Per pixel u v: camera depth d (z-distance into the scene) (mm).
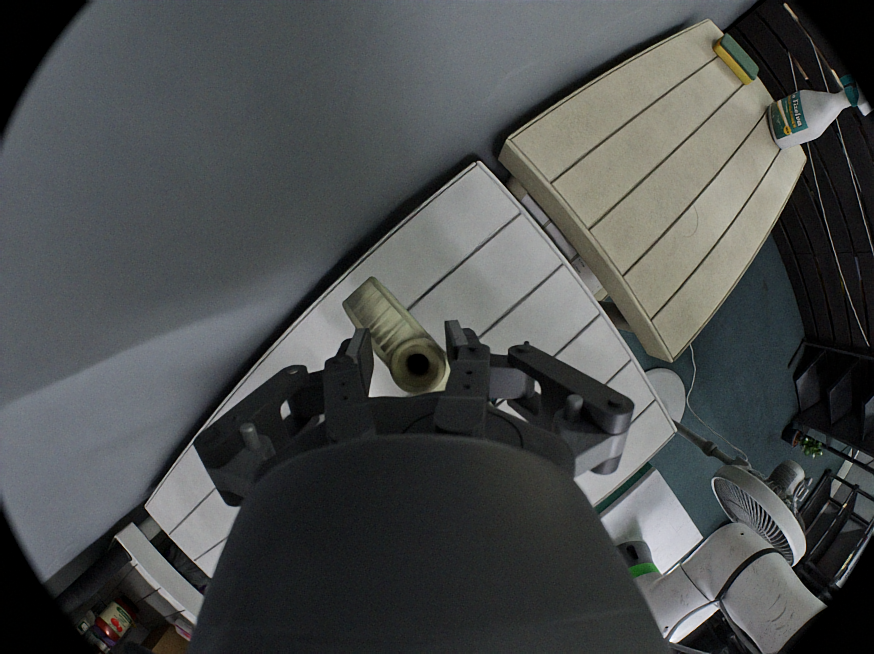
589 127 348
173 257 136
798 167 335
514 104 323
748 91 323
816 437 1365
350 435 73
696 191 352
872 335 655
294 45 88
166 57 51
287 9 69
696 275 365
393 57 135
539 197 401
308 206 220
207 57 64
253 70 85
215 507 413
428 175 359
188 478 408
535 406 126
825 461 1398
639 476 517
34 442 83
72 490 154
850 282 743
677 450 1356
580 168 354
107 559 293
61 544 158
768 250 1236
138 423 233
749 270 1253
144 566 359
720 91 329
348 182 235
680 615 283
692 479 1377
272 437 102
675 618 285
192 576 601
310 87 117
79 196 58
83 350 106
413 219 364
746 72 294
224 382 407
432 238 366
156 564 390
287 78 102
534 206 736
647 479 495
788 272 1220
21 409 66
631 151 350
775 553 215
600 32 243
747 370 1309
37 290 58
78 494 170
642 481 500
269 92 102
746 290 1264
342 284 372
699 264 366
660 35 359
